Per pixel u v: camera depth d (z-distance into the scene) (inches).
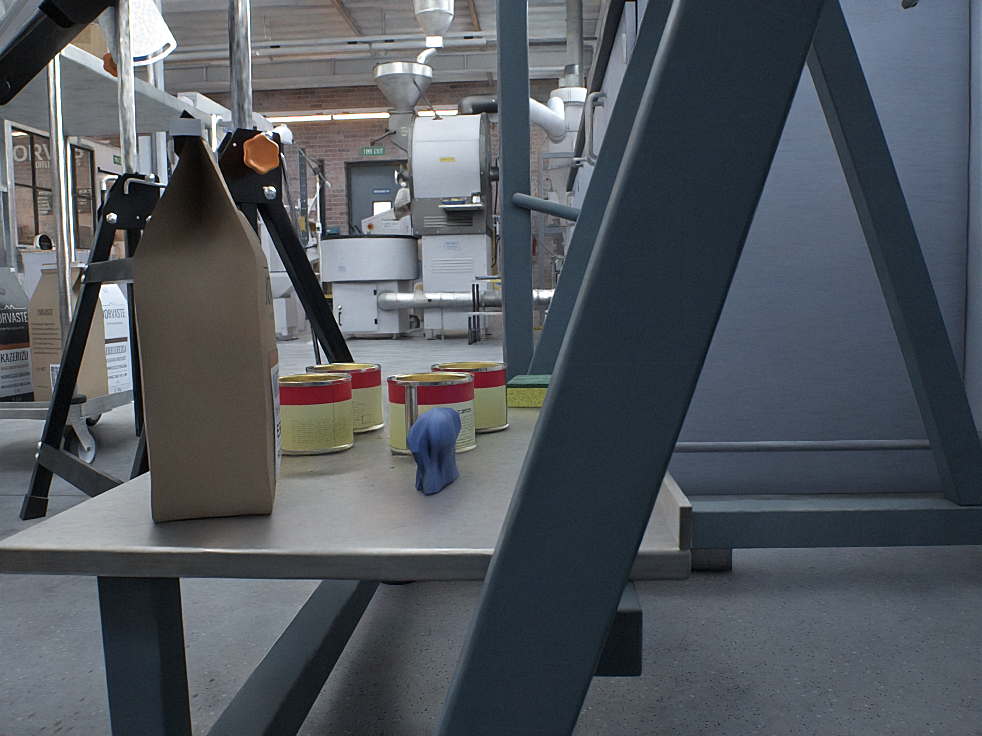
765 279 55.06
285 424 22.65
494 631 11.38
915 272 37.88
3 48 47.88
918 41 52.88
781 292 55.08
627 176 10.67
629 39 54.13
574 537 11.18
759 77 10.43
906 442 46.97
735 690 29.10
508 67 43.64
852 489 56.10
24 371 69.58
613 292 10.82
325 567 14.32
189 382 15.92
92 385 67.52
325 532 15.34
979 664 30.23
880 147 37.42
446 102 521.37
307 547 14.44
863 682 29.29
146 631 15.29
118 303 75.11
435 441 17.93
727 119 10.51
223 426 16.17
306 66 450.68
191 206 16.42
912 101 53.29
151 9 57.55
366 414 26.20
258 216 263.31
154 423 15.81
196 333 15.87
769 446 47.45
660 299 10.79
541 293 229.83
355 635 34.63
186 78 455.40
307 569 14.35
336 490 18.59
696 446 47.73
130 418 97.40
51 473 54.04
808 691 28.81
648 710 27.90
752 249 54.92
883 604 36.44
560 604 11.28
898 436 55.54
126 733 15.54
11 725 27.18
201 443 16.10
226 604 38.27
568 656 11.35
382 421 27.15
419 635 34.55
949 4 52.51
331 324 46.63
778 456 56.19
